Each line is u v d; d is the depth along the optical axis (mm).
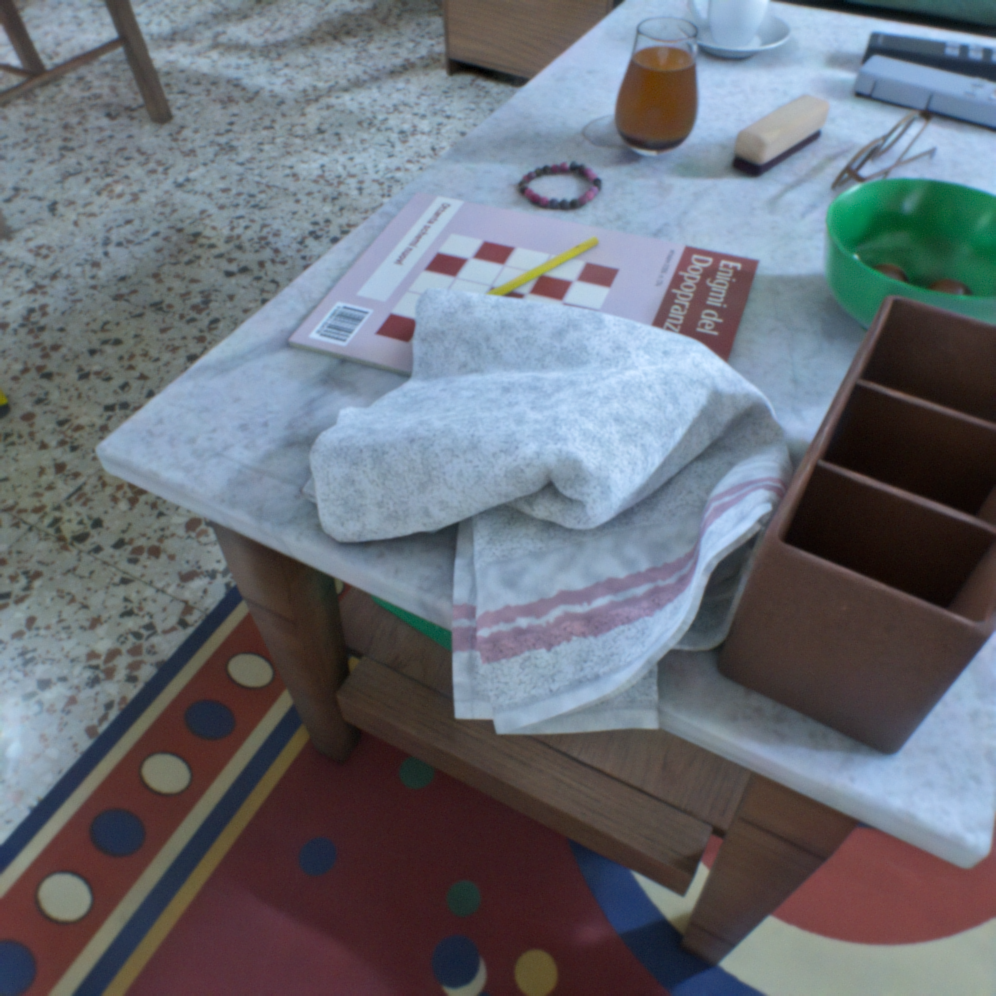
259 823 799
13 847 785
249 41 2054
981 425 383
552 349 495
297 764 837
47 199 1566
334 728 780
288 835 791
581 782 671
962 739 378
